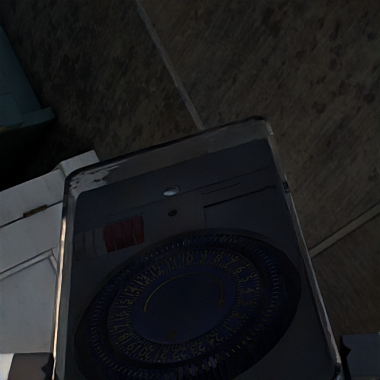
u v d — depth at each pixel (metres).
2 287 1.492
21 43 1.779
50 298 1.542
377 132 1.322
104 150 1.698
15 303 1.495
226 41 1.458
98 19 1.630
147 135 1.618
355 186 1.366
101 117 1.682
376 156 1.332
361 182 1.358
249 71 1.443
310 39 1.358
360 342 0.225
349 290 1.416
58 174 1.649
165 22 1.531
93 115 1.695
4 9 1.788
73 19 1.671
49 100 1.764
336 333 1.451
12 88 1.757
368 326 1.409
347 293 1.420
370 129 1.328
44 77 1.758
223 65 1.473
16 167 1.877
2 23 1.801
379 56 1.292
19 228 1.548
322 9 1.333
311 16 1.348
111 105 1.659
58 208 1.617
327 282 1.440
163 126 1.588
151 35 1.559
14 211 1.557
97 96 1.677
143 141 1.627
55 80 1.740
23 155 1.854
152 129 1.607
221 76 1.481
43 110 1.749
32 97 1.779
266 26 1.403
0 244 1.512
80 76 1.693
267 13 1.396
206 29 1.479
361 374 0.215
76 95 1.712
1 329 1.460
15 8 1.766
